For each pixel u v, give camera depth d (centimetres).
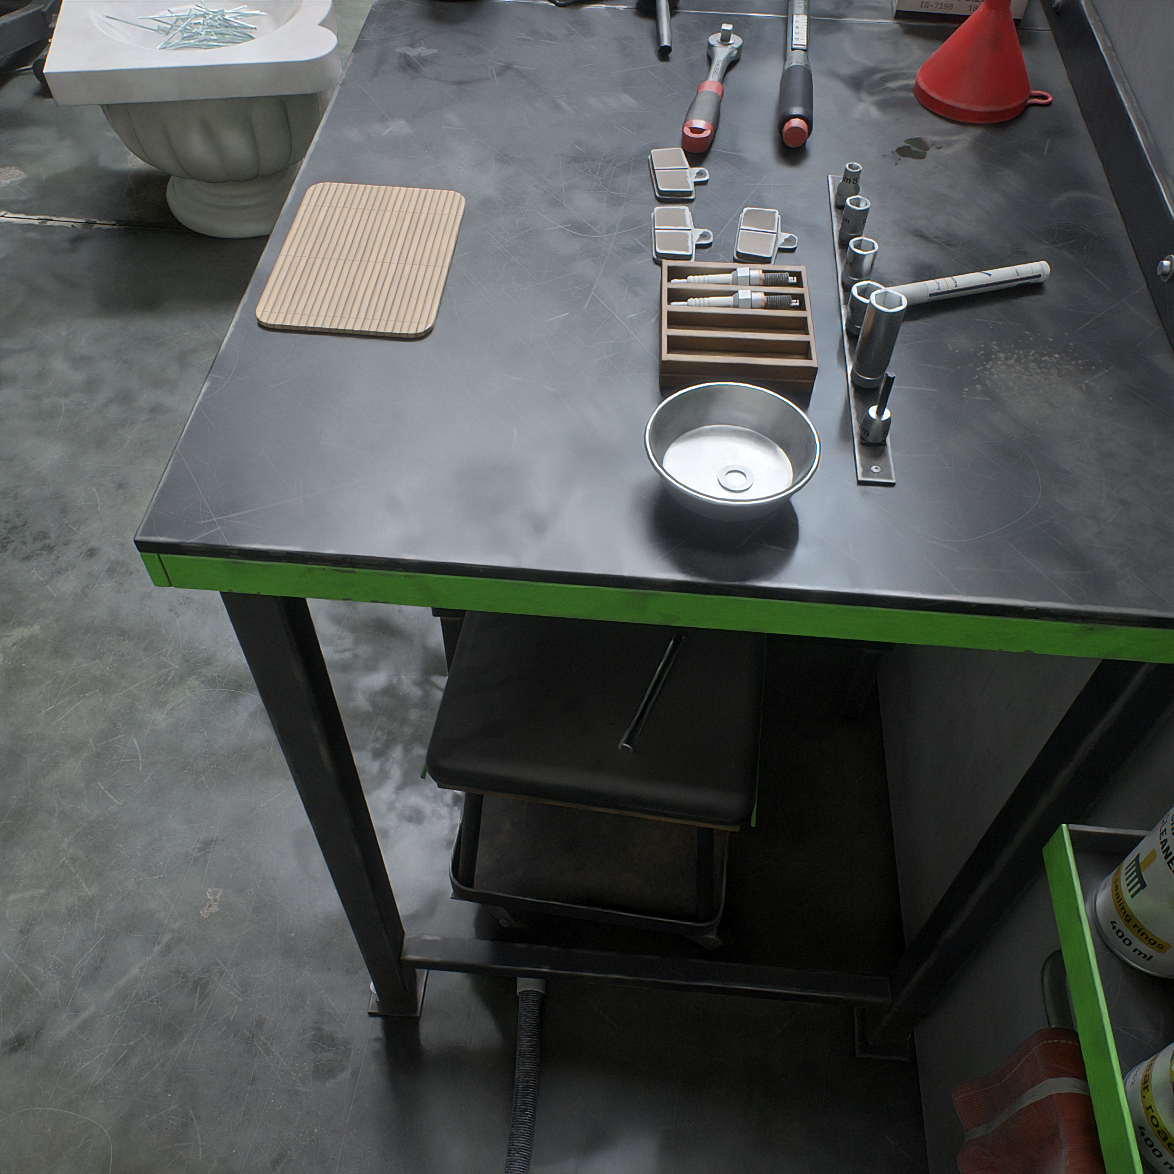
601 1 110.0
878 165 92.2
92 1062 129.7
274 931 139.7
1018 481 69.4
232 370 74.4
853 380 74.0
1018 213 88.2
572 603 66.3
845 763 156.6
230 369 74.5
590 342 77.1
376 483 68.1
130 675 163.4
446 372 74.8
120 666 164.3
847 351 76.6
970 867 98.9
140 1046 130.8
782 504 65.5
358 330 76.7
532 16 107.7
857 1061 131.5
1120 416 73.4
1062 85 101.2
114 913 140.8
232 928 139.9
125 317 215.3
